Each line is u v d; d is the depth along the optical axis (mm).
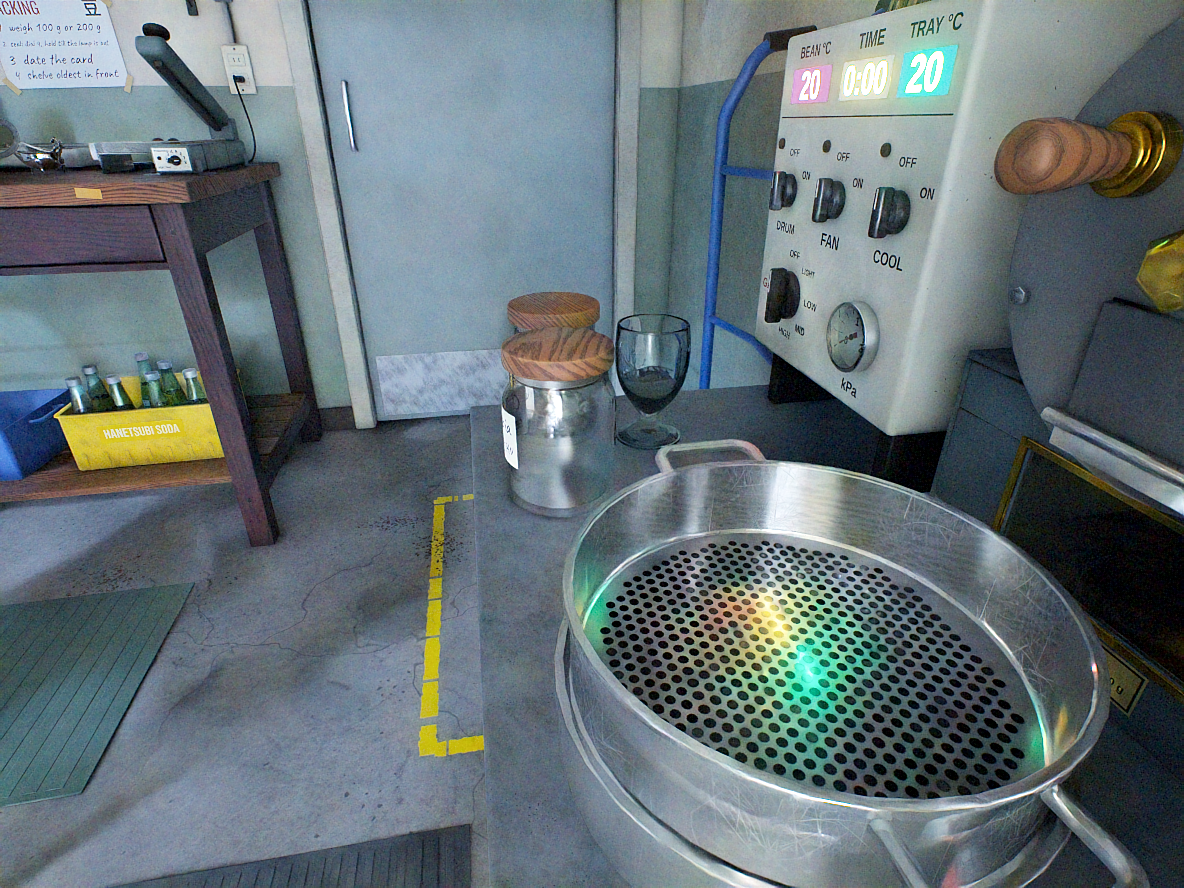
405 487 1963
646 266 2274
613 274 2303
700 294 2006
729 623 381
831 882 246
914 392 537
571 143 2082
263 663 1324
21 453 1631
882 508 422
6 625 1421
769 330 759
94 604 1482
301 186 1970
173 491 1948
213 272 2031
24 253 1301
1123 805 334
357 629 1412
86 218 1294
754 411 791
